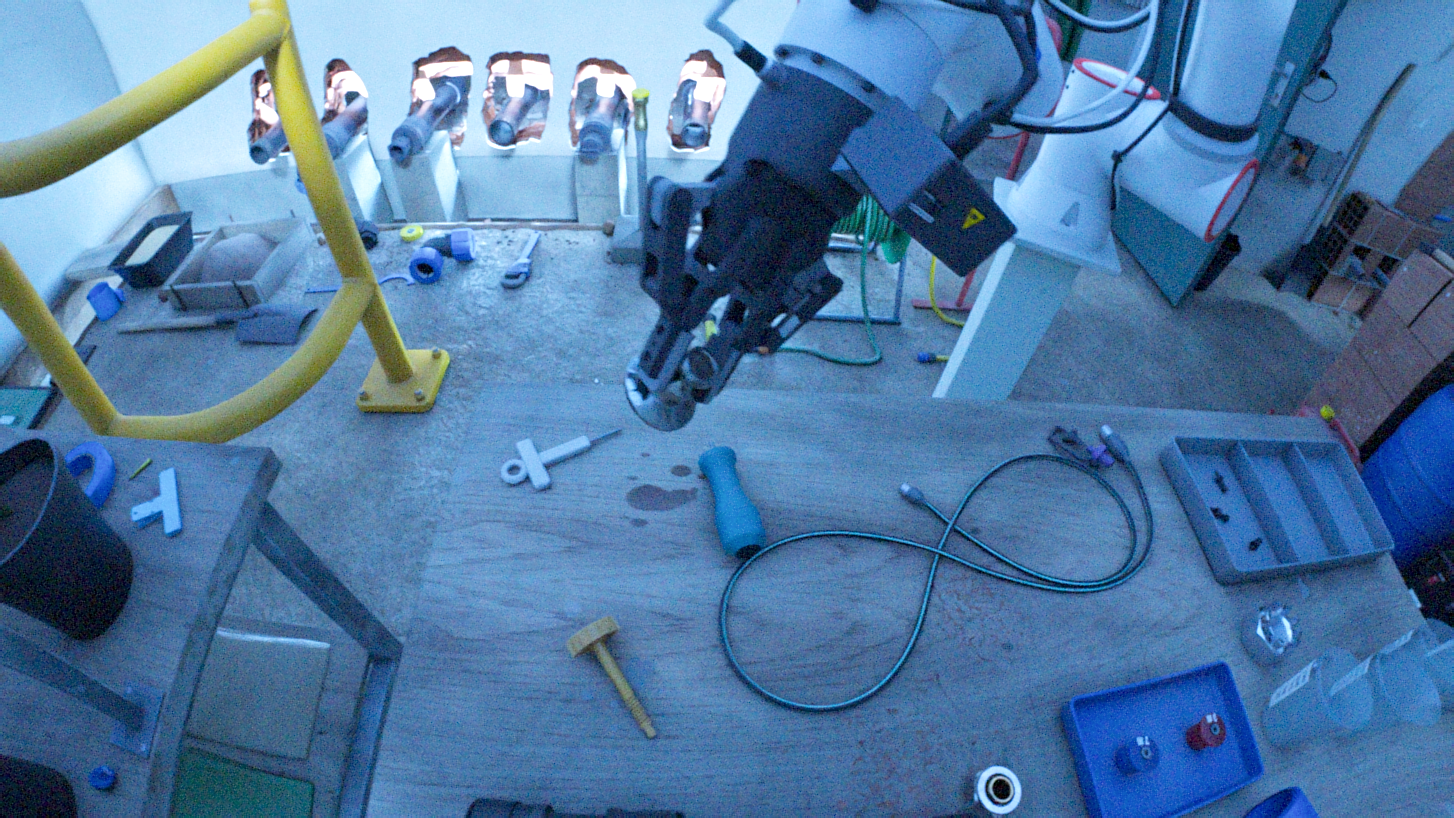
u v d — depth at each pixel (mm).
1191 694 375
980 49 283
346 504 1390
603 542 444
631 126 2531
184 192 2573
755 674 387
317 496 1398
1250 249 2398
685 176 2716
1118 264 715
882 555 450
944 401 561
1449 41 1488
